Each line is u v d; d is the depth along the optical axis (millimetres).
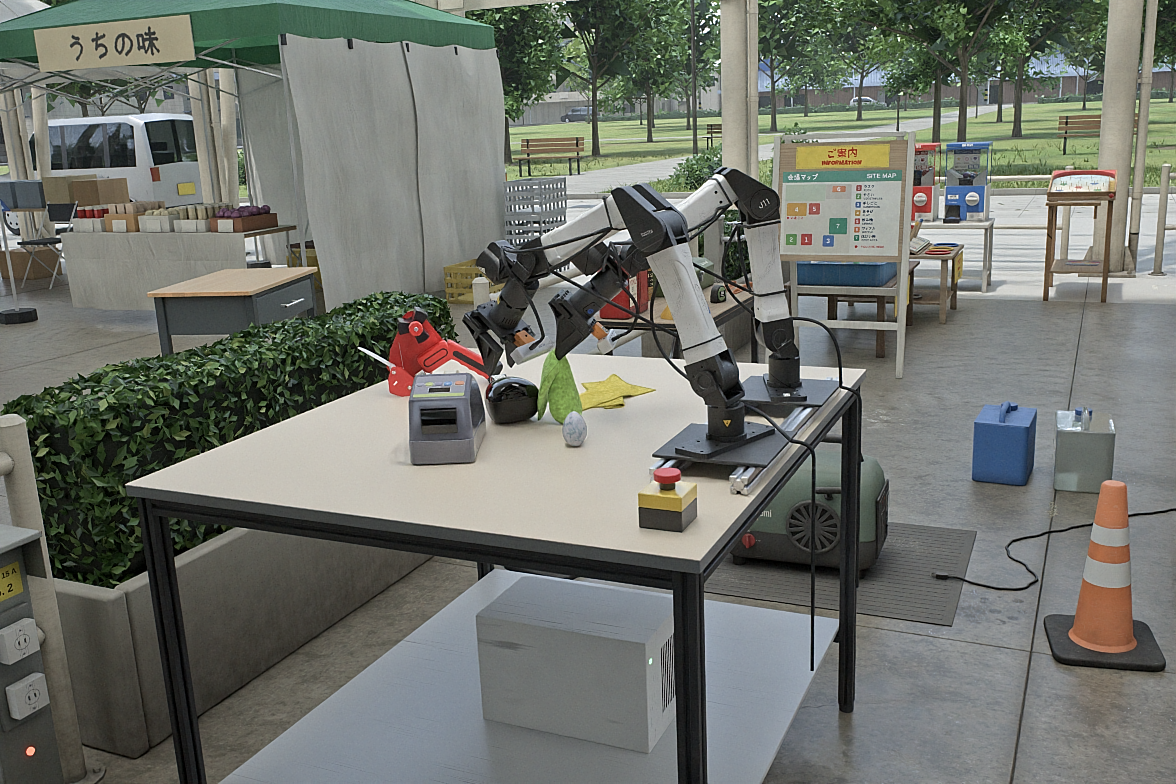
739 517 1648
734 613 2730
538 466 1917
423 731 2263
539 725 2243
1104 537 2853
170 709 2029
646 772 2088
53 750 2116
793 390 2167
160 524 1951
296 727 2299
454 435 1937
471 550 1664
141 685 2623
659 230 1805
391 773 2121
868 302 7498
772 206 2082
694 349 1839
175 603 1987
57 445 2621
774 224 2104
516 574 3021
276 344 3165
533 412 2185
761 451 1825
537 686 2221
